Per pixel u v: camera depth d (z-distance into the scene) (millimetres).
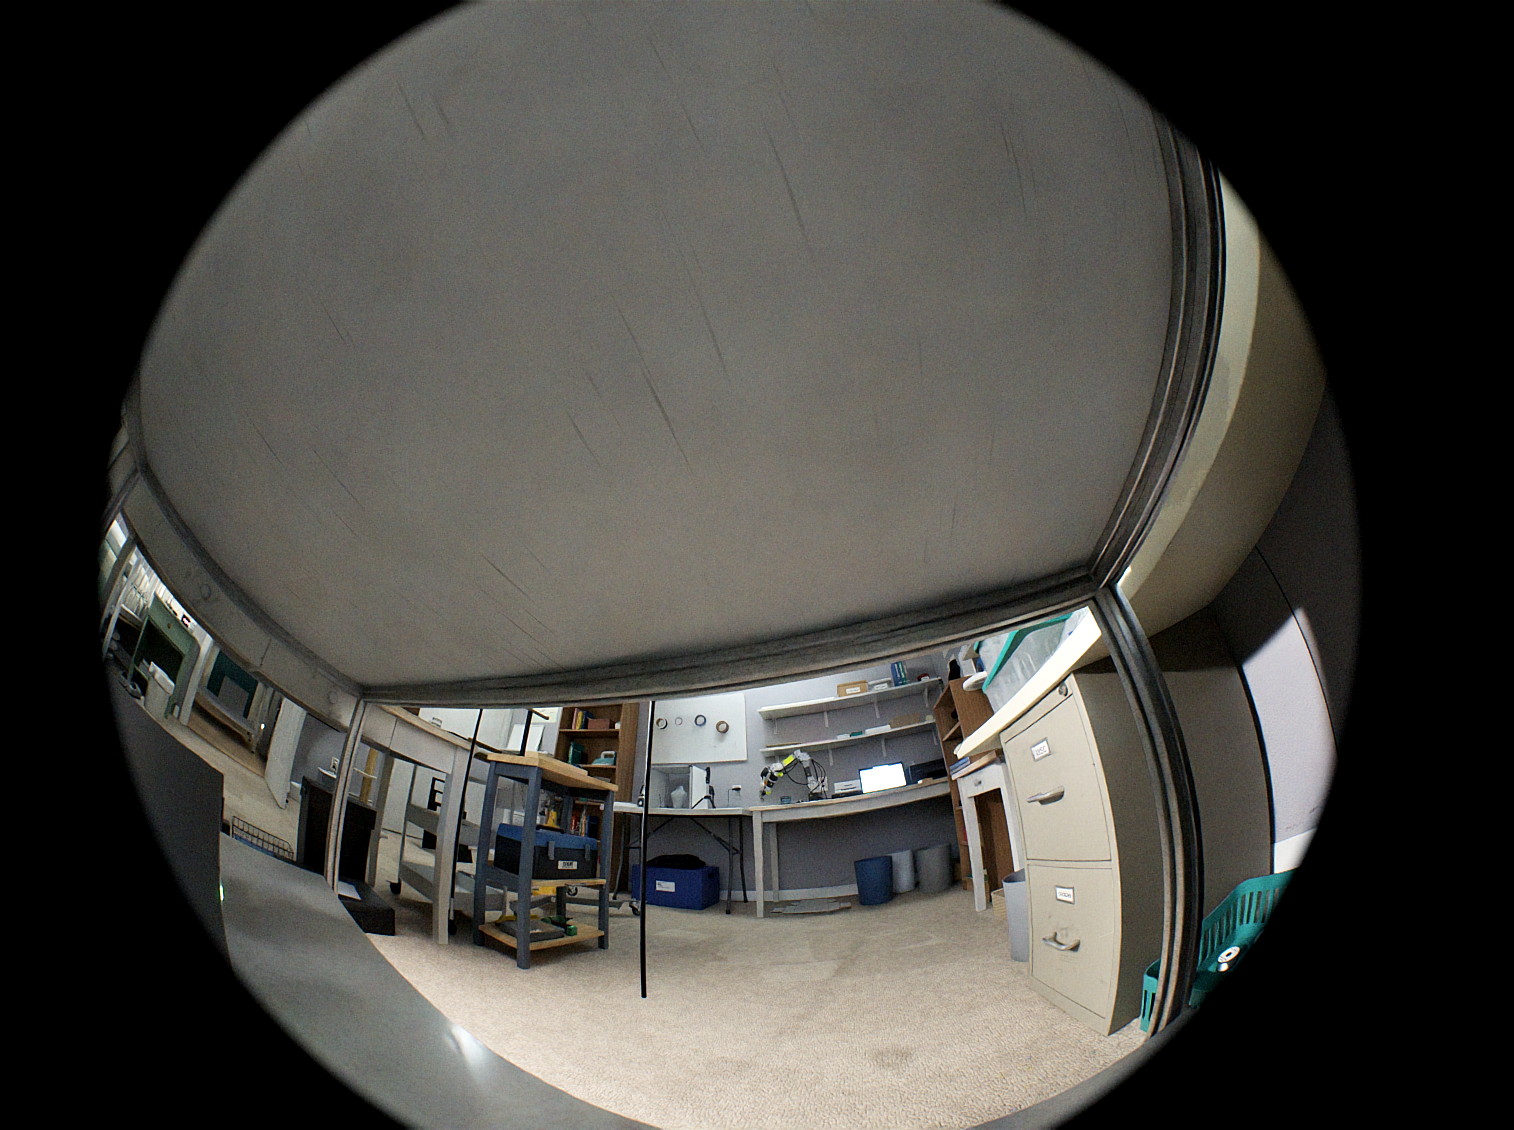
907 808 2229
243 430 93
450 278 95
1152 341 88
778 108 56
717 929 1352
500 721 3604
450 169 52
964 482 196
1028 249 83
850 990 565
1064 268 83
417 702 465
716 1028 422
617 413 165
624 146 67
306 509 177
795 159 75
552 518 216
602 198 85
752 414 168
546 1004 407
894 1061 204
